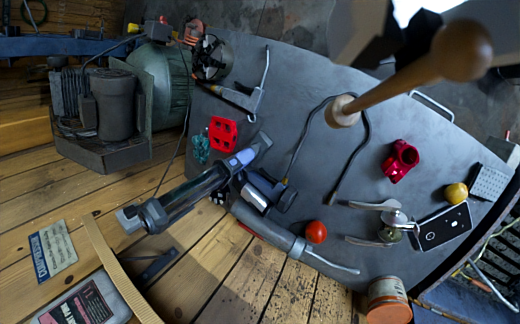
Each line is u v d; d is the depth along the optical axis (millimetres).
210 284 392
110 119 410
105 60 1518
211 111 530
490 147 252
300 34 1101
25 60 1045
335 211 416
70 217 347
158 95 574
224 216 638
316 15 1010
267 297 405
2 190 239
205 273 414
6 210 216
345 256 431
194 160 631
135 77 442
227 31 433
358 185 373
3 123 294
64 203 365
